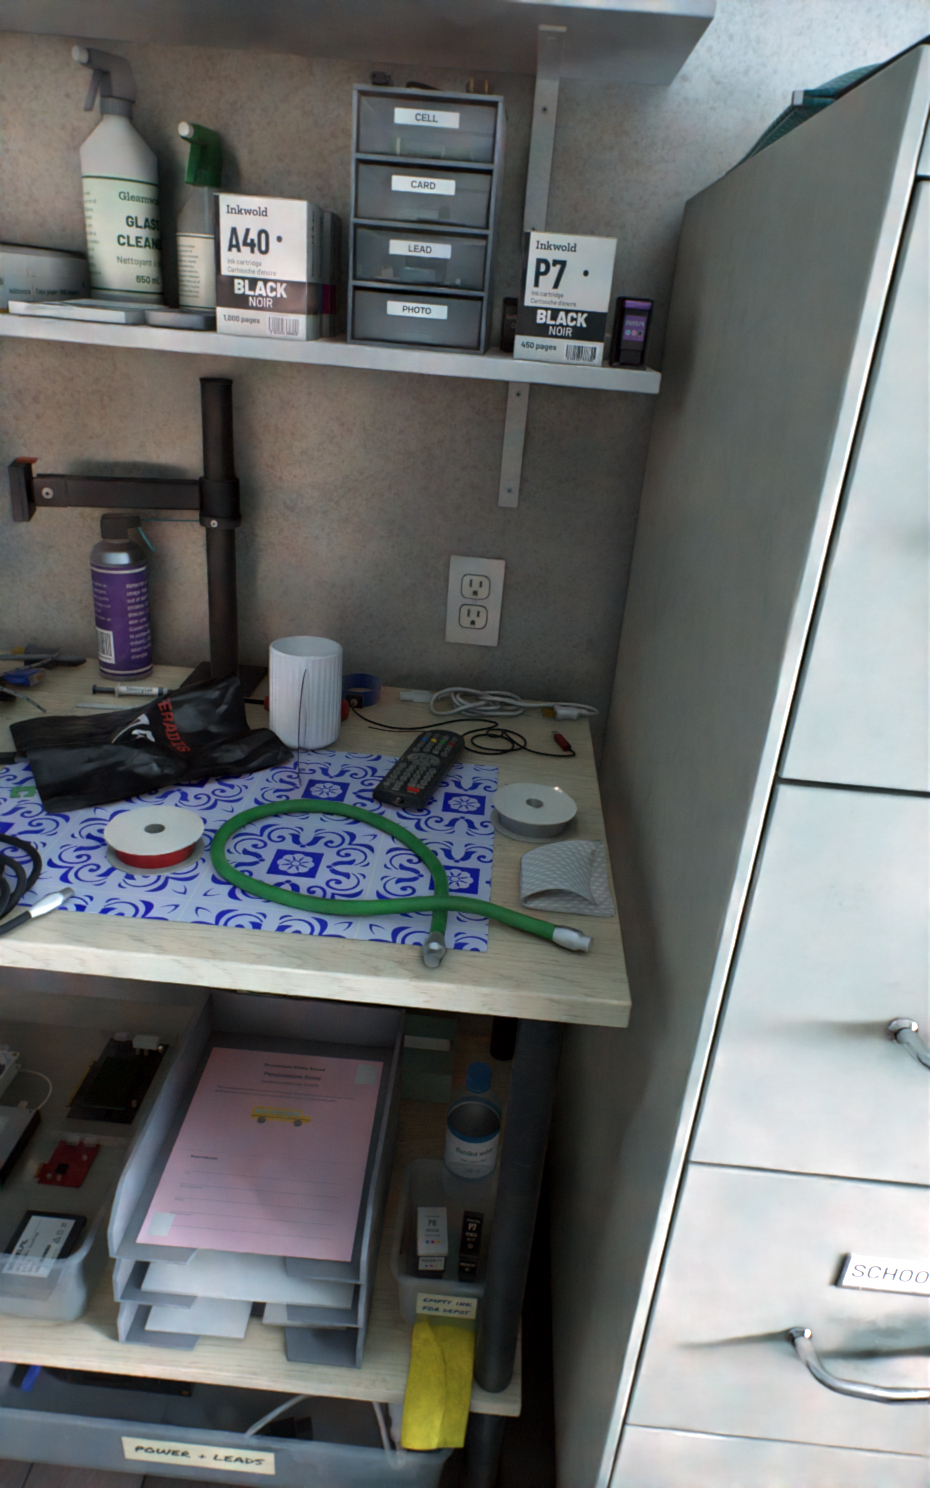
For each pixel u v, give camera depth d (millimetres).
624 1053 910
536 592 1230
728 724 634
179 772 992
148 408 1164
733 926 607
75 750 968
